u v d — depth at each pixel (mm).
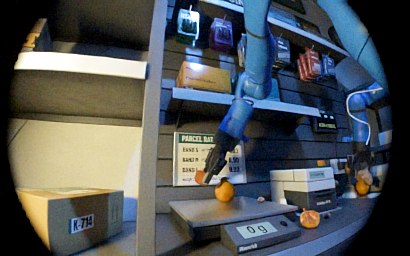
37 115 546
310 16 1354
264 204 485
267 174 771
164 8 376
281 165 808
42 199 259
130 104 504
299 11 1246
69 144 574
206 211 425
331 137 982
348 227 353
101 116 606
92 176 574
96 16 574
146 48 749
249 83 489
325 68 919
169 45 784
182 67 605
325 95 1068
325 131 914
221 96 597
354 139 652
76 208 317
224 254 289
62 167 549
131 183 609
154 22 357
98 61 292
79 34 650
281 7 1227
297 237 339
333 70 917
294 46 992
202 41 858
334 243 327
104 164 597
